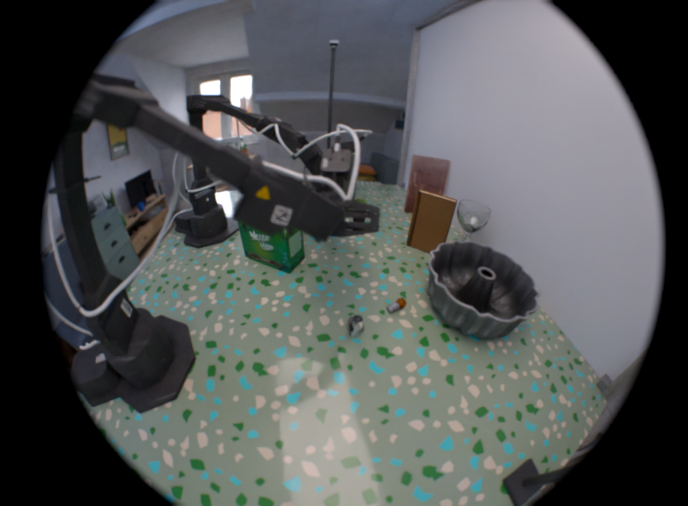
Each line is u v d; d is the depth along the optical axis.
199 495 0.101
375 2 0.960
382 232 0.712
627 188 0.178
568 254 0.349
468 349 0.345
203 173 0.545
